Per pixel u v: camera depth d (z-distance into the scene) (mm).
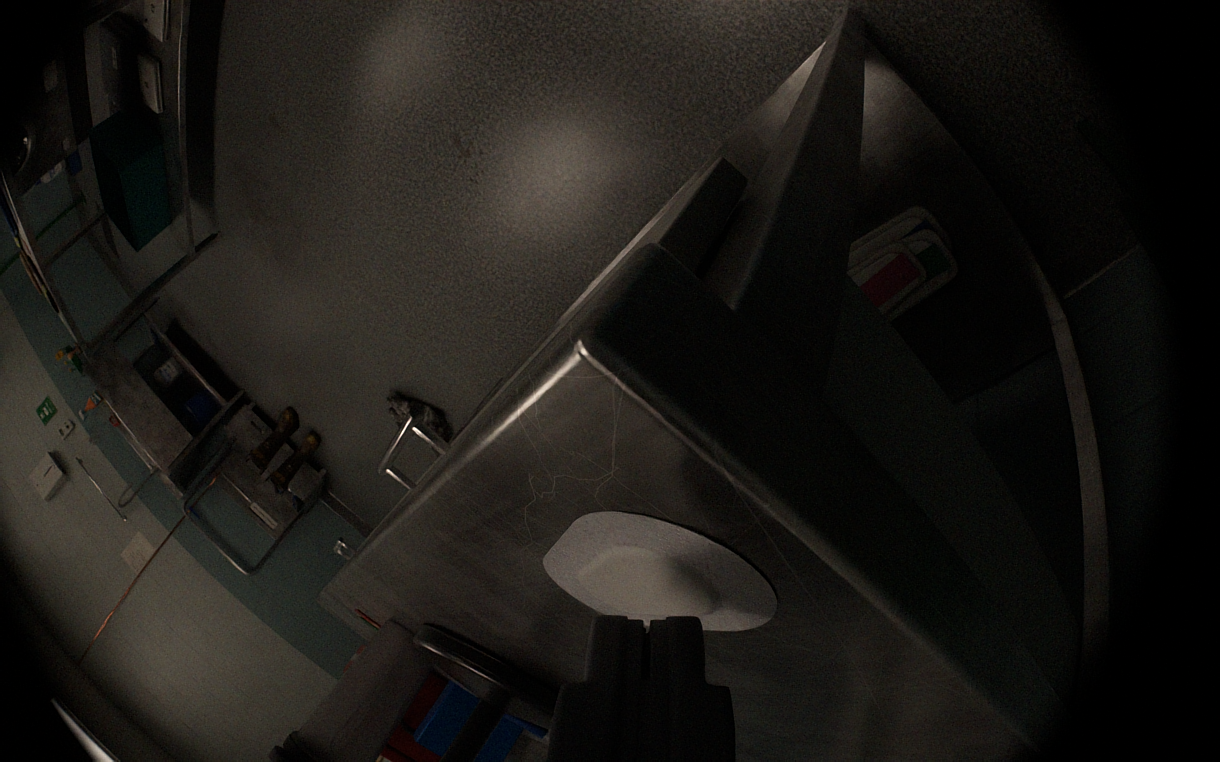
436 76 1110
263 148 1582
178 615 3099
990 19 513
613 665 91
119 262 3700
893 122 565
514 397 114
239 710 3009
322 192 1590
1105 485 380
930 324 721
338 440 3091
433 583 269
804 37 721
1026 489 544
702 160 980
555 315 1470
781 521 97
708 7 762
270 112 1441
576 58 945
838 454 109
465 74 1076
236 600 3406
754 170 720
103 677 2485
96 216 1817
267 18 1169
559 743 72
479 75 1064
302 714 3248
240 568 3479
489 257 1439
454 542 197
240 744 2870
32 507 2668
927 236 621
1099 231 597
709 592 125
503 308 1552
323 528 4005
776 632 129
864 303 249
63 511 2846
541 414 110
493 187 1269
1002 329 649
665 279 105
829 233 177
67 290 3455
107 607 2776
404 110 1220
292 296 2166
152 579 3101
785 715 180
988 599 123
